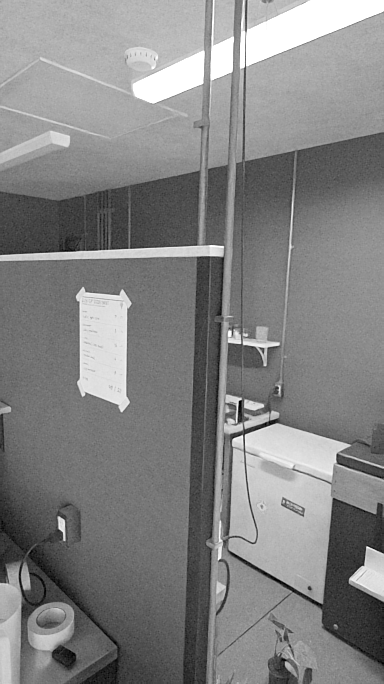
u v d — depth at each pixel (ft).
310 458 8.680
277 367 11.053
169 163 11.578
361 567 7.185
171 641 3.547
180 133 9.186
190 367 3.082
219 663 7.225
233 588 9.003
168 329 3.205
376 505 7.008
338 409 9.994
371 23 5.137
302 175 10.057
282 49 5.338
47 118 8.508
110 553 4.075
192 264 2.970
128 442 3.699
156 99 6.931
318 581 8.440
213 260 2.861
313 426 10.492
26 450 5.175
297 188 10.178
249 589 8.987
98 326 3.831
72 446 4.385
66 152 10.841
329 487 8.076
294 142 9.549
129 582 3.897
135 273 3.412
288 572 8.922
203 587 3.282
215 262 2.877
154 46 5.787
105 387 3.850
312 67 6.222
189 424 3.146
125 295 3.520
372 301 9.211
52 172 12.970
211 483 3.174
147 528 3.628
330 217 9.681
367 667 7.233
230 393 12.242
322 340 10.107
